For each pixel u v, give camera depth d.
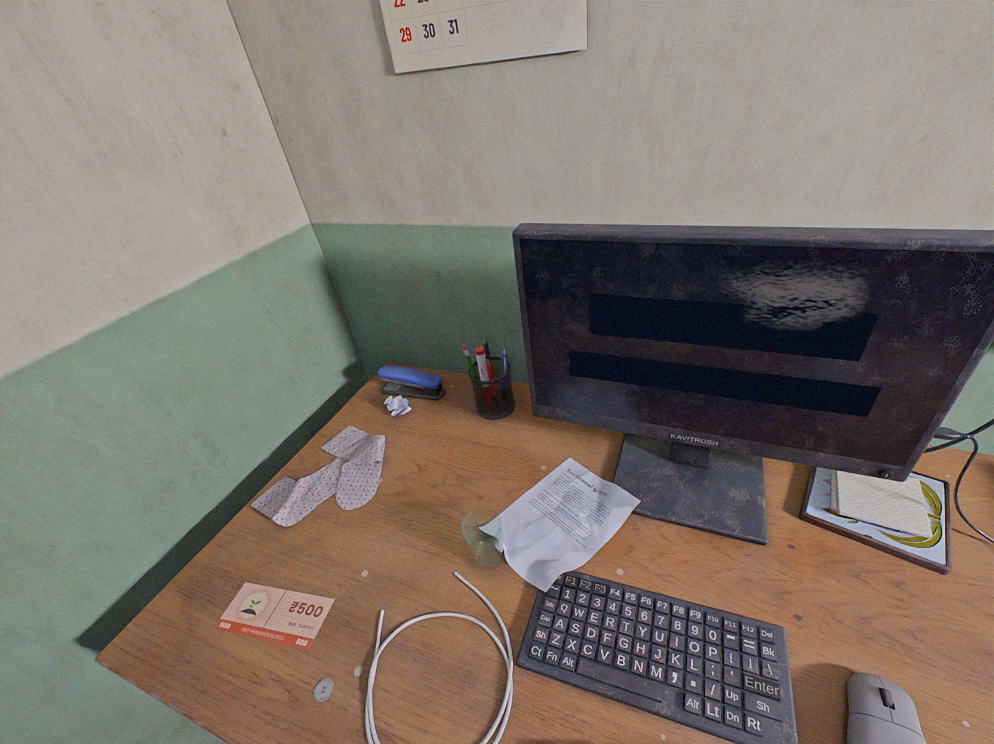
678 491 0.692
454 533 0.692
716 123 0.594
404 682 0.536
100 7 0.596
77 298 0.615
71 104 0.583
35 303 0.577
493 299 0.900
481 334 0.967
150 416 0.720
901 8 0.476
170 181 0.701
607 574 0.613
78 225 0.606
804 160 0.583
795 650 0.516
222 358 0.819
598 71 0.608
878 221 0.592
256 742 0.504
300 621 0.608
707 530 0.640
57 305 0.597
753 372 0.554
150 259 0.690
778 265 0.472
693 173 0.639
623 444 0.783
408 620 0.594
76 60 0.581
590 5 0.570
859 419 0.540
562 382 0.679
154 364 0.715
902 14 0.478
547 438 0.832
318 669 0.558
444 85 0.692
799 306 0.488
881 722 0.429
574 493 0.726
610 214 0.715
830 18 0.499
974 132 0.511
